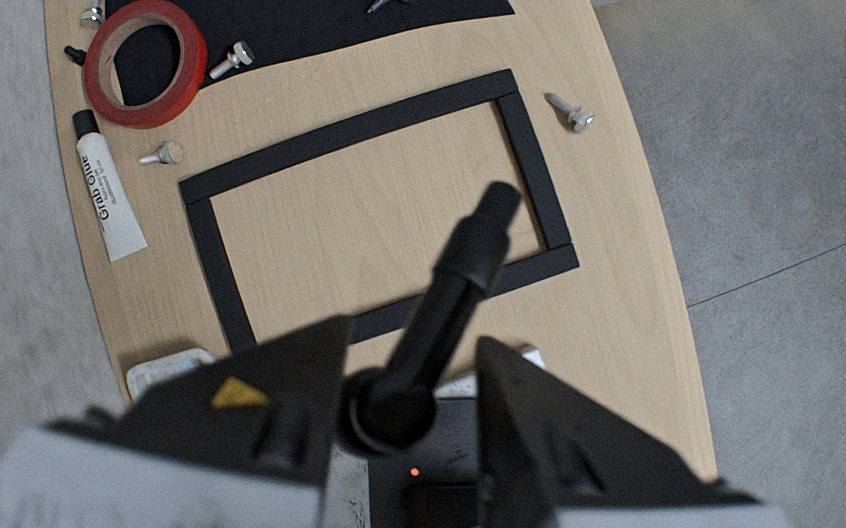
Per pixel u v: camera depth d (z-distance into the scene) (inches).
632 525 2.38
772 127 49.98
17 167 11.90
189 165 14.20
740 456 50.48
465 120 14.41
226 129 14.21
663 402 14.72
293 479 2.35
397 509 13.40
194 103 14.17
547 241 14.19
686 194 49.76
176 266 14.23
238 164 13.89
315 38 14.22
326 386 3.35
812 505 50.99
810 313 50.47
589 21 14.47
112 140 14.10
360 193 14.36
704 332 50.06
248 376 3.24
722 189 49.88
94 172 13.33
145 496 1.98
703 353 50.10
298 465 2.70
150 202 14.17
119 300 14.19
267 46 14.18
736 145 49.87
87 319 13.80
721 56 49.68
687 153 49.70
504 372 4.13
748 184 49.97
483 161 14.44
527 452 3.02
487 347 4.61
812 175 50.23
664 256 14.65
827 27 50.08
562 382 4.13
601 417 3.61
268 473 2.35
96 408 2.42
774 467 50.67
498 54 14.41
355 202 14.36
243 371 3.29
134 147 14.13
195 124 14.18
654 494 2.71
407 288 14.44
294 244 14.33
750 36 49.76
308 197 14.32
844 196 50.42
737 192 49.94
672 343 14.70
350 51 14.28
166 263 14.22
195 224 13.88
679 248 49.82
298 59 14.24
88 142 13.18
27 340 10.88
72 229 14.13
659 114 49.55
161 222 14.20
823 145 50.23
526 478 3.02
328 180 14.33
